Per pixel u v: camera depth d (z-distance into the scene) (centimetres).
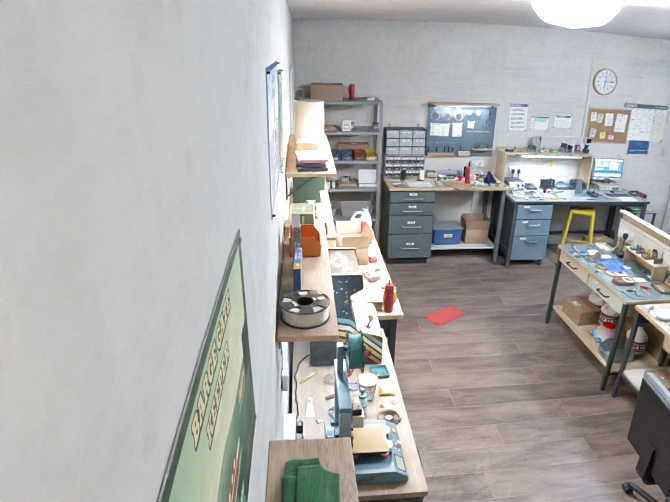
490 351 390.8
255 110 97.4
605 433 302.1
